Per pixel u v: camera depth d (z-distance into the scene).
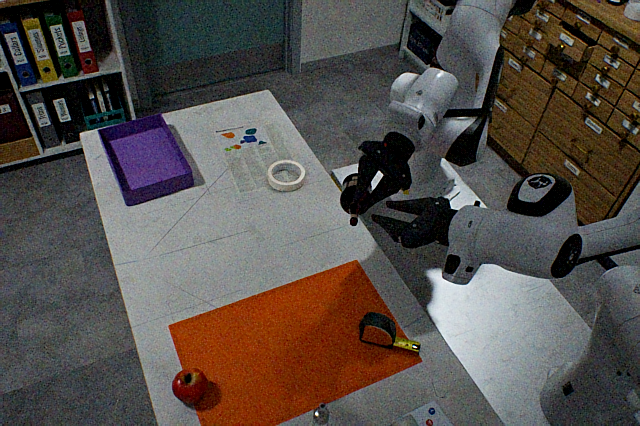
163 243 1.341
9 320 2.188
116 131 1.588
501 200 2.778
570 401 1.109
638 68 2.072
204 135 1.639
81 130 2.911
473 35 1.109
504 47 2.909
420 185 1.541
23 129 2.696
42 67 2.481
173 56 3.167
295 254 1.332
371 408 1.069
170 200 1.445
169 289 1.247
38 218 2.578
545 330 1.332
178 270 1.286
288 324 1.193
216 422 1.037
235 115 1.714
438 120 1.086
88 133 1.627
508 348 1.294
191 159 1.561
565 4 2.295
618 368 1.004
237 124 1.682
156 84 3.244
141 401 1.977
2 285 2.305
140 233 1.361
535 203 0.802
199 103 3.264
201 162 1.554
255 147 1.607
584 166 2.450
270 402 1.068
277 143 1.624
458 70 1.320
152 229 1.372
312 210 1.438
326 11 3.306
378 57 3.708
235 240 1.356
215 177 1.513
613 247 0.855
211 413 1.049
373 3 3.412
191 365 1.117
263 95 1.795
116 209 1.415
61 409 1.944
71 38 2.747
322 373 1.115
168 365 1.116
